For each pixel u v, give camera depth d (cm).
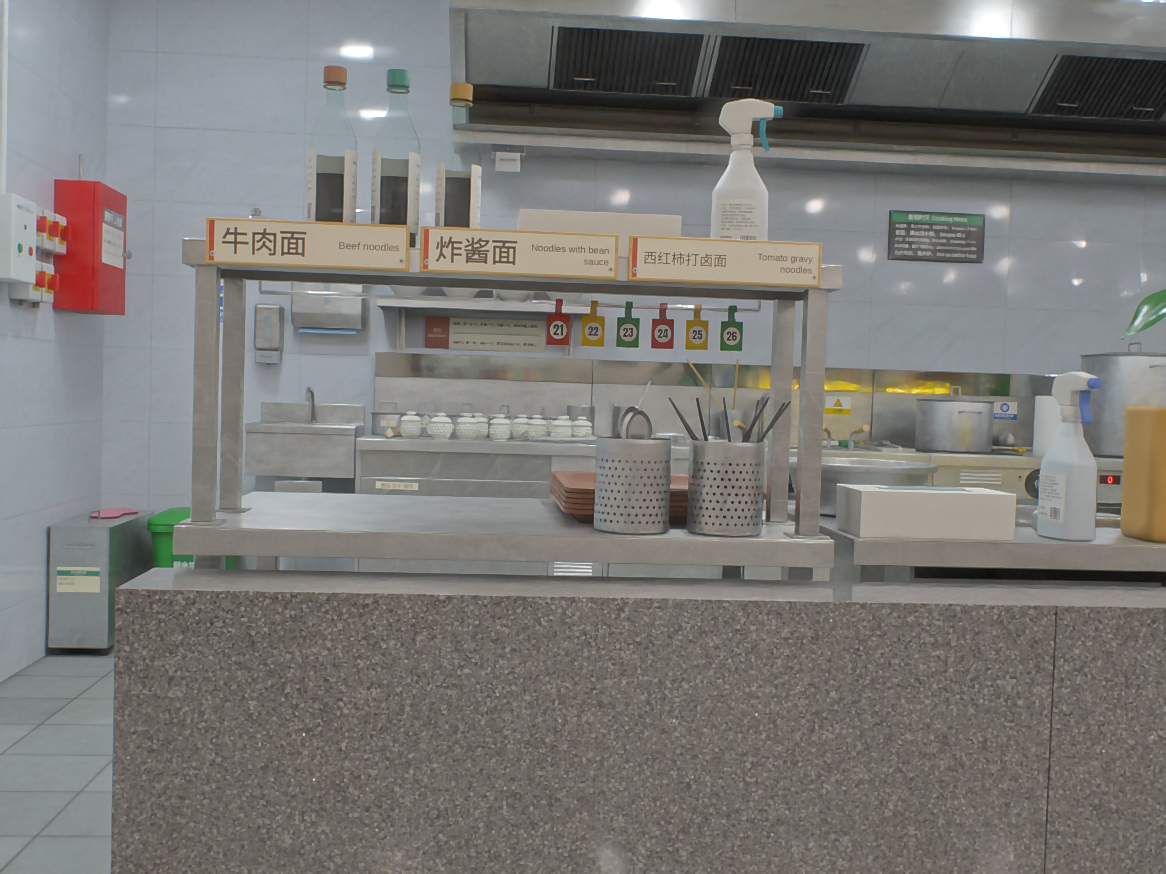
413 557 175.0
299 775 154.6
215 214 505.7
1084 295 537.0
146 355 505.7
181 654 152.8
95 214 442.5
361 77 508.2
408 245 173.4
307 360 511.0
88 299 443.5
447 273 174.6
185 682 153.0
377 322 512.8
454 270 174.0
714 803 159.1
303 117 507.0
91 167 482.4
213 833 154.0
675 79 461.6
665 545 177.9
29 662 430.5
